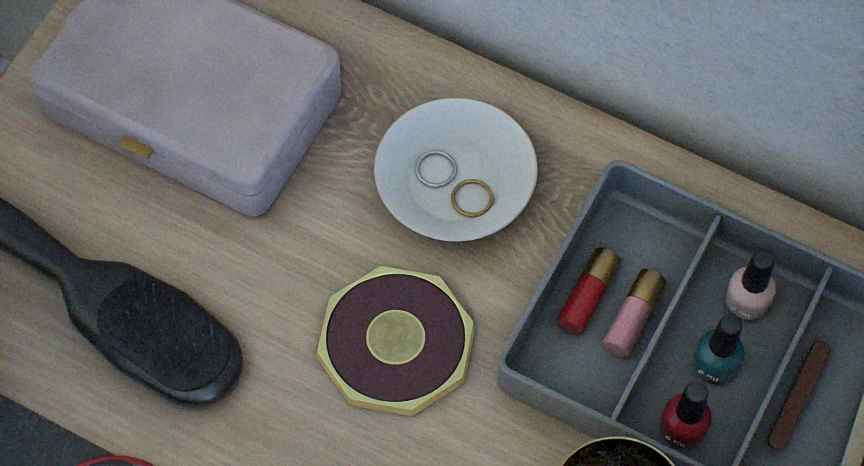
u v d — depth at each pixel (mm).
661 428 1099
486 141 1189
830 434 1109
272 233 1170
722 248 1165
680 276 1155
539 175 1191
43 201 1179
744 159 1209
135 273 1140
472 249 1166
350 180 1188
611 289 1151
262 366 1129
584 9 1152
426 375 1118
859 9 1010
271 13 1245
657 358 1130
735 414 1114
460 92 1218
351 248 1166
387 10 1282
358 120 1208
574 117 1211
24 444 1103
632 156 1198
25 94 1215
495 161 1186
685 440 1084
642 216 1174
